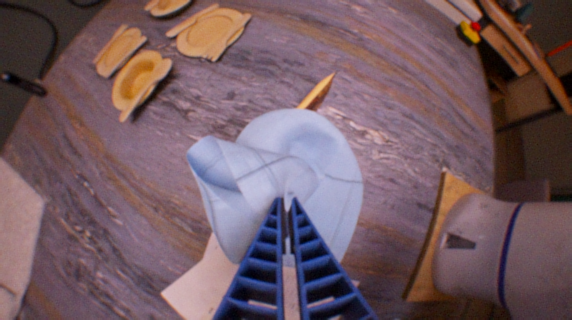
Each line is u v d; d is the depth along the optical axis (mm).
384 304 192
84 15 452
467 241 169
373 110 266
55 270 119
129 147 209
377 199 234
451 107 299
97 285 136
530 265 71
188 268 181
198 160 148
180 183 210
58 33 369
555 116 762
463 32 368
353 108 263
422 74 306
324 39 292
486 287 109
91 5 460
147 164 208
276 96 254
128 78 215
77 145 189
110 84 227
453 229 192
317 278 65
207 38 264
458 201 225
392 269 209
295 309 183
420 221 232
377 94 275
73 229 151
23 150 153
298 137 192
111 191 186
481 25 481
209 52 242
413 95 287
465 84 332
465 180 261
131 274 158
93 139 198
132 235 177
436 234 215
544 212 84
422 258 208
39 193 146
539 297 54
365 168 243
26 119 169
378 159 248
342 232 216
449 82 319
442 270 176
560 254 52
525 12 392
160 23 274
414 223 230
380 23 331
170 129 225
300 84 262
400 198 238
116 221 176
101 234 164
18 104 294
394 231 225
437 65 326
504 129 913
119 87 200
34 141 165
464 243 172
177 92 239
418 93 290
